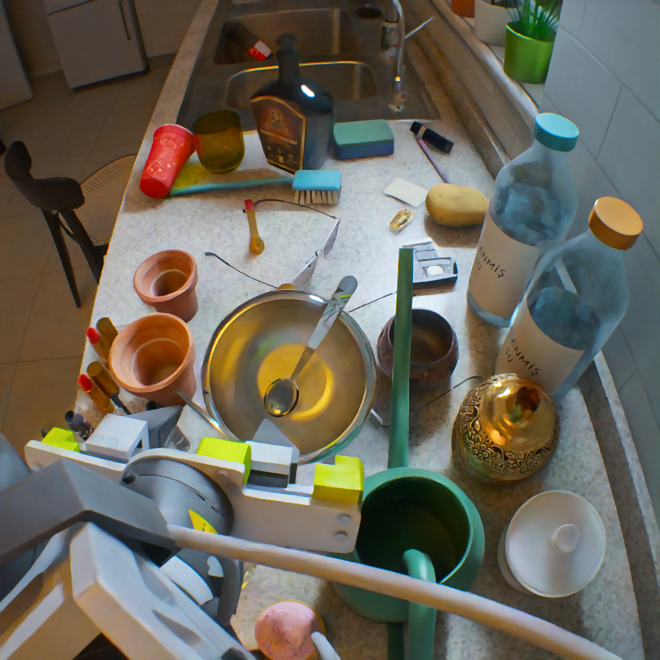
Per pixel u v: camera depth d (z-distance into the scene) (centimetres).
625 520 42.3
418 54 101.3
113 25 248.3
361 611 33.6
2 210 213.9
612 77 38.9
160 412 27.3
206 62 101.1
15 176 104.3
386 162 76.2
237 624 39.5
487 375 54.3
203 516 17.6
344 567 10.4
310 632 35.2
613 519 43.9
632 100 36.8
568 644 7.8
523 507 39.4
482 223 66.0
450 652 37.6
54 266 187.9
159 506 16.7
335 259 64.3
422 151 78.0
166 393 46.2
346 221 68.4
